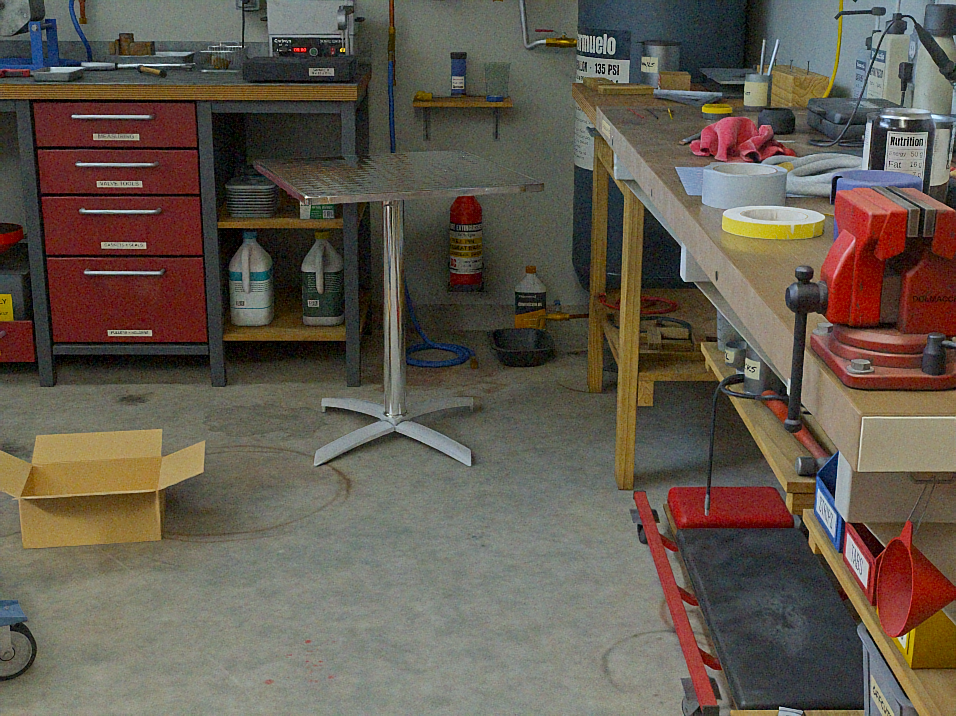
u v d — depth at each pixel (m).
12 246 4.485
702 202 1.849
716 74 3.777
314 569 2.945
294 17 4.248
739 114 2.828
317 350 4.530
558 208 4.673
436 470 3.504
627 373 3.296
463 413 3.931
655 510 3.075
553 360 4.439
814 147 2.370
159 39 4.489
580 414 3.930
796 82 3.207
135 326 4.101
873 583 1.760
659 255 4.185
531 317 4.698
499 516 3.224
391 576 2.915
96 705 2.414
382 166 3.613
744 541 2.868
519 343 4.549
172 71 4.221
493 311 4.765
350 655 2.590
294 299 4.528
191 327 4.105
